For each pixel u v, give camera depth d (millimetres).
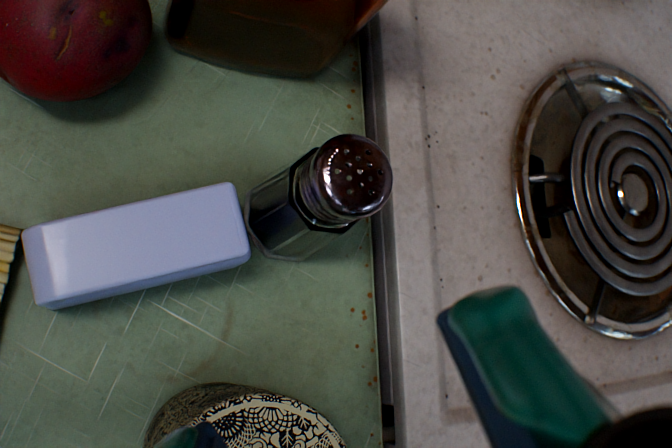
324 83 362
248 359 315
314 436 239
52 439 270
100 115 310
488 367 74
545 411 62
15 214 284
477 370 76
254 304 322
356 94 368
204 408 230
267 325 322
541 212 404
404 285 342
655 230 415
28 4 242
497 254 376
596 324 392
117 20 260
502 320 83
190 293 310
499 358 74
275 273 329
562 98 435
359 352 338
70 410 277
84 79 265
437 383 338
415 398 331
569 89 421
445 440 333
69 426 275
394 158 355
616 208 460
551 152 436
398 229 347
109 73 272
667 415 51
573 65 429
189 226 264
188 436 94
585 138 404
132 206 258
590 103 451
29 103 296
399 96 364
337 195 247
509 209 386
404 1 379
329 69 365
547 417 61
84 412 279
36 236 245
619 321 401
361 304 344
